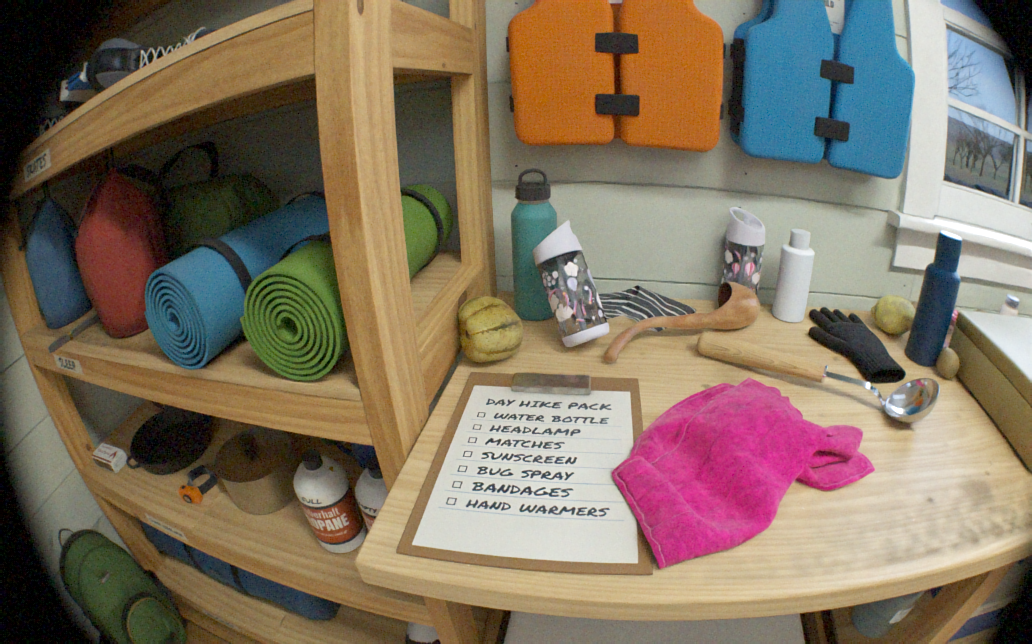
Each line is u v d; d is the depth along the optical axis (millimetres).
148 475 893
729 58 711
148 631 794
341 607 1118
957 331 602
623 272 923
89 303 757
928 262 777
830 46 568
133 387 602
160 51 468
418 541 415
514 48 659
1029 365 429
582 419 580
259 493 814
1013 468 395
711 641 787
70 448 819
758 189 809
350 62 352
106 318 599
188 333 502
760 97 642
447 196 906
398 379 516
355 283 446
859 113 619
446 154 869
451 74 651
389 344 491
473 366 701
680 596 356
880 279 833
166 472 896
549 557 400
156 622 836
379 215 448
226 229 745
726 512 427
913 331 655
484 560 398
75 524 821
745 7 660
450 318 684
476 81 715
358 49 359
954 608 420
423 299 716
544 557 400
